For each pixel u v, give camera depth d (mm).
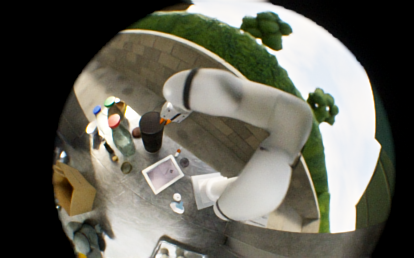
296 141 129
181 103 141
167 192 438
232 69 809
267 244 326
